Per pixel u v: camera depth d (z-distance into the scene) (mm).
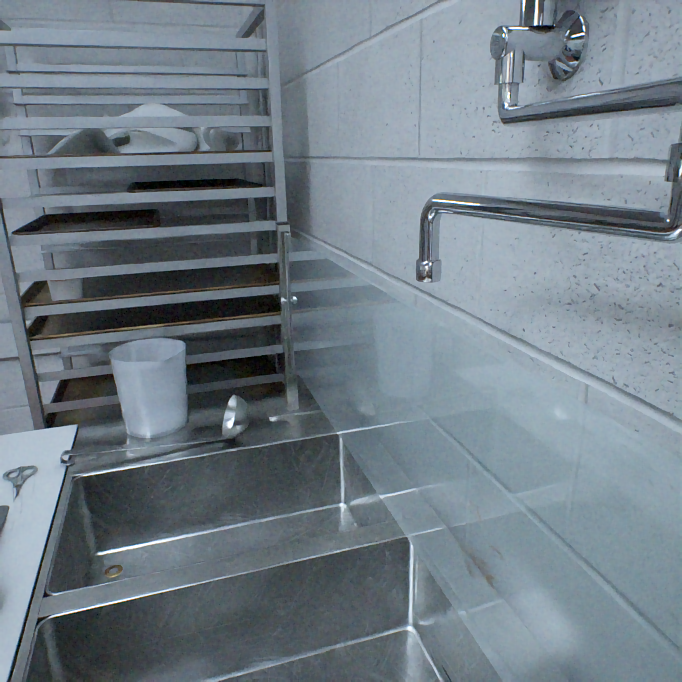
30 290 1504
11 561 823
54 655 736
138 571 1043
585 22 512
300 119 1514
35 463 1085
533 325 640
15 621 716
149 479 1081
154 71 1688
